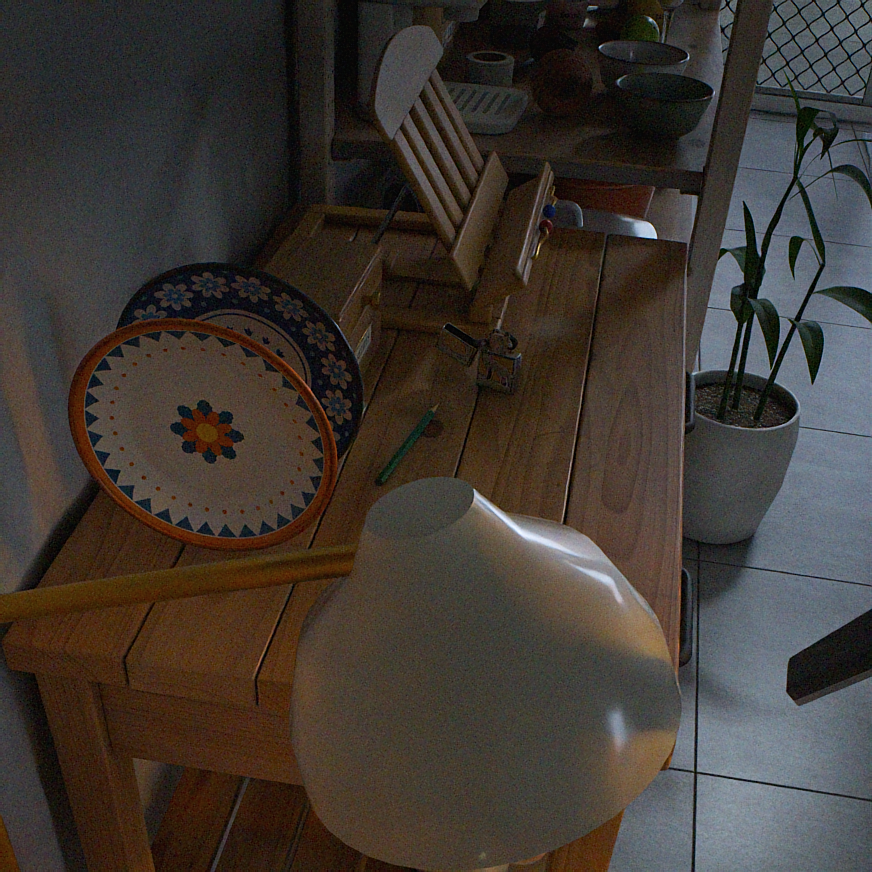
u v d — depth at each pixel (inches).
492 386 39.63
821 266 76.13
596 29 63.36
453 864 14.88
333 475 29.22
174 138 37.87
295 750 16.05
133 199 35.53
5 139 27.28
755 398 87.34
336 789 15.17
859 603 85.87
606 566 14.88
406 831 14.78
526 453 37.03
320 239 39.54
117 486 31.33
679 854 69.31
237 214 45.90
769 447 83.05
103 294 34.68
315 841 45.91
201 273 29.08
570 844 32.95
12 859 22.14
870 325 117.96
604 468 36.48
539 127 52.46
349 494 35.35
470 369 40.82
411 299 44.75
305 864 45.13
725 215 49.09
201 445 30.08
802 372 110.42
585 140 51.31
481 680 13.79
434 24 54.78
